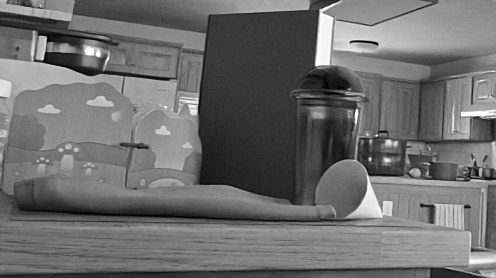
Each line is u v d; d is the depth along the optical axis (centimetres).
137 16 746.8
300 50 101.5
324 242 66.0
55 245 55.1
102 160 88.2
